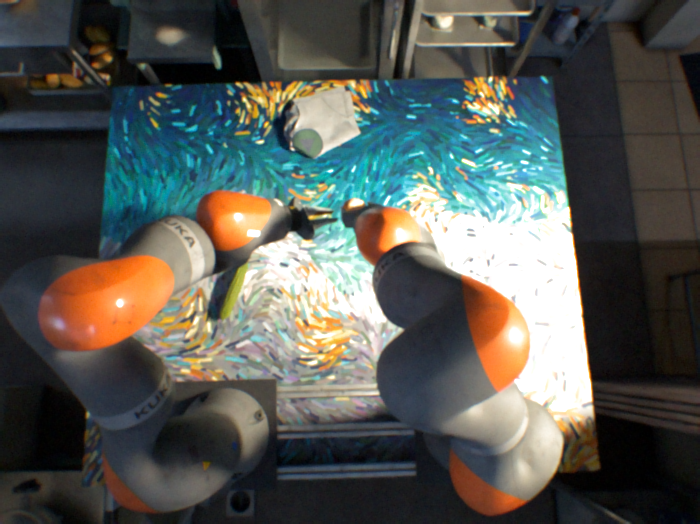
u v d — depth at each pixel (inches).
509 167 59.63
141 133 60.28
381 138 60.30
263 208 41.05
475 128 60.65
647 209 93.50
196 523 81.88
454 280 28.22
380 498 82.85
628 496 75.75
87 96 88.21
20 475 67.01
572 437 53.30
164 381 32.47
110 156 59.65
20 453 79.08
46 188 93.72
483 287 26.99
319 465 52.14
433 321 25.65
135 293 27.23
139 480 34.08
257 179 59.14
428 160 59.75
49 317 25.38
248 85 61.67
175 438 35.71
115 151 59.78
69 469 83.48
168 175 59.19
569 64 99.71
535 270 57.05
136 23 68.94
